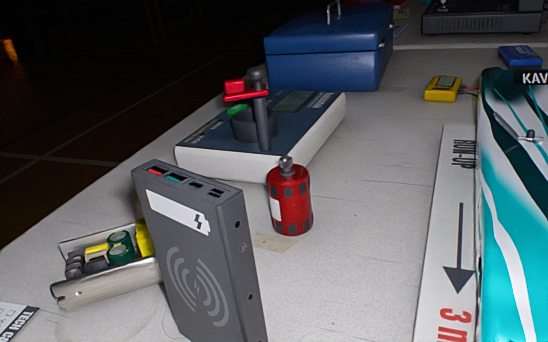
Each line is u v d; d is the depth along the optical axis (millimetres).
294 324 287
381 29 667
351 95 672
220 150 451
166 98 3335
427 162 459
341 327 281
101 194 477
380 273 320
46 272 365
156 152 562
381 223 373
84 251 366
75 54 5423
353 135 540
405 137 518
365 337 272
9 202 2111
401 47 908
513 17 861
